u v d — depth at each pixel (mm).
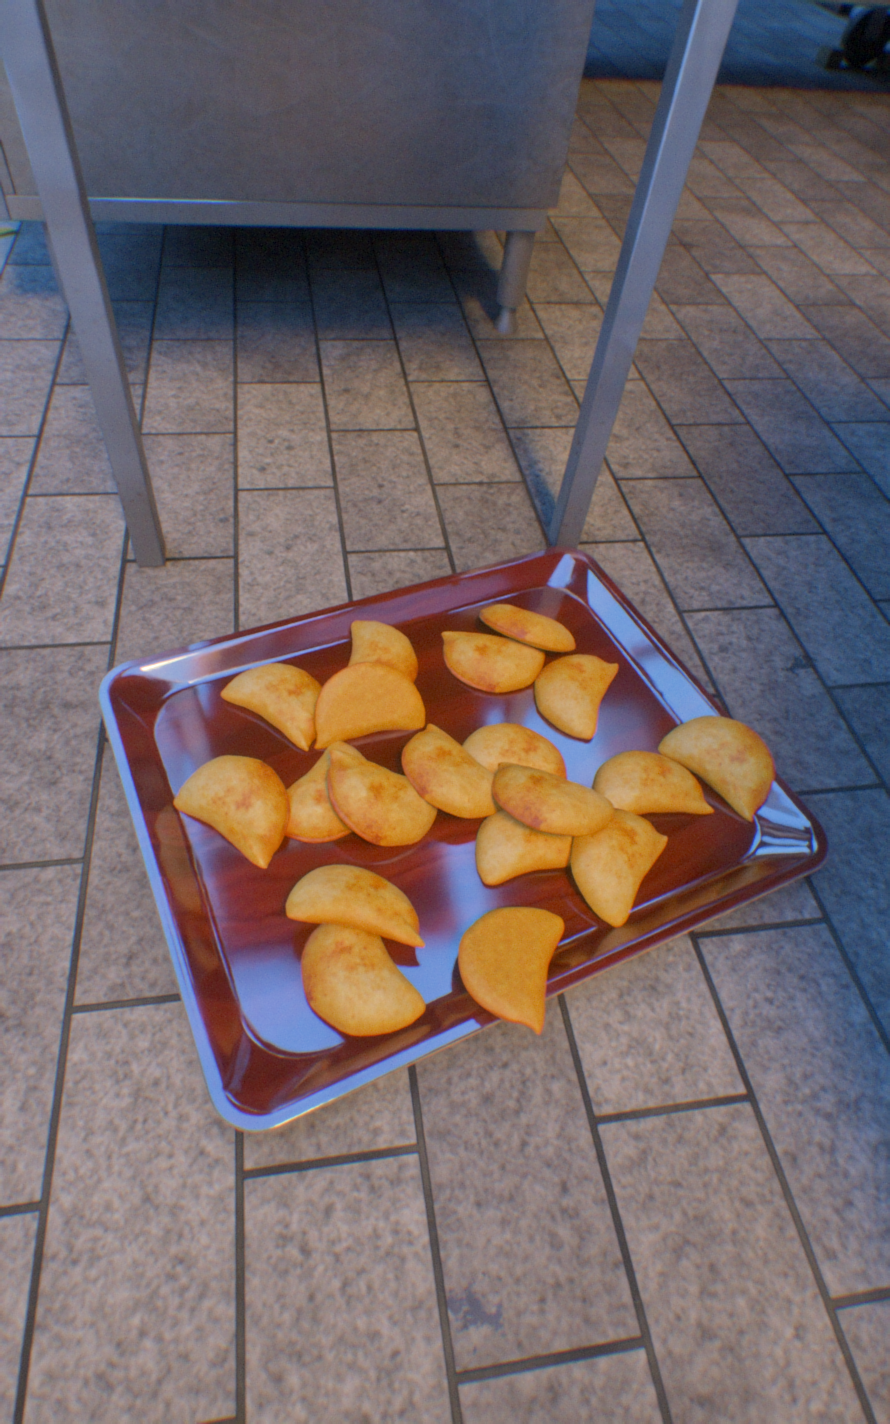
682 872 564
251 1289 402
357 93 808
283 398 911
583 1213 433
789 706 675
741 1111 472
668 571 772
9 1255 403
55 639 660
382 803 542
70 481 790
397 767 601
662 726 645
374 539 769
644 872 549
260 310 1036
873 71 2083
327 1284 405
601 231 1283
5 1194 419
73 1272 401
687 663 697
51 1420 366
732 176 1494
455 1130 454
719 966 527
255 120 813
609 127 1623
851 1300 418
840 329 1127
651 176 530
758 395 995
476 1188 437
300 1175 434
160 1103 451
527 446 887
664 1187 444
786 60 2087
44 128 460
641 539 800
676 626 725
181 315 1012
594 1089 473
